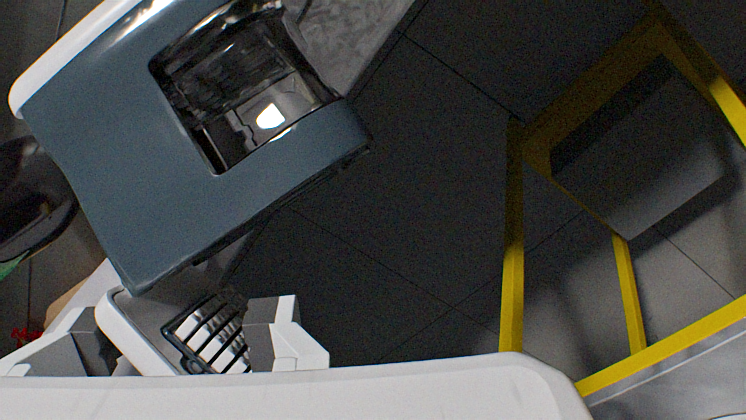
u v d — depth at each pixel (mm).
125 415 98
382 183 1427
